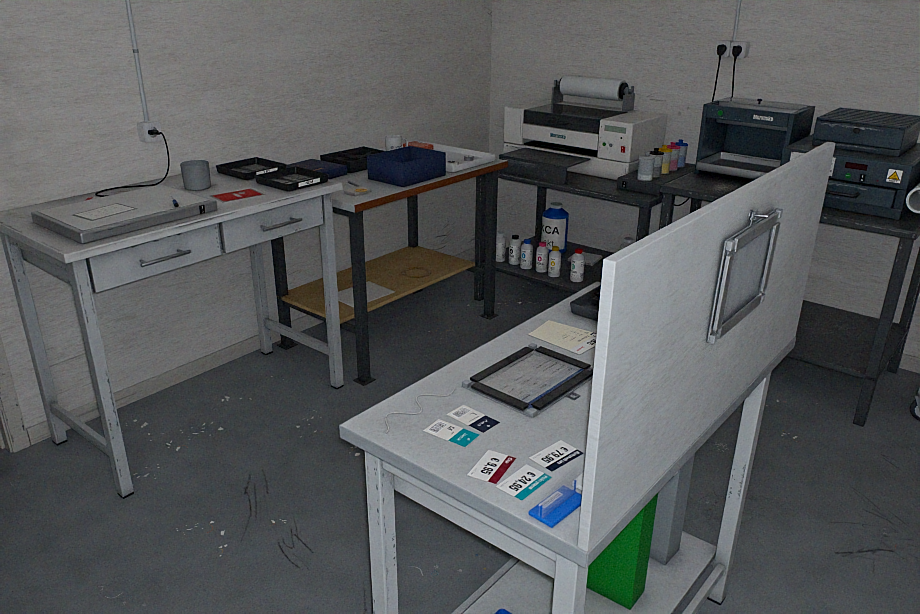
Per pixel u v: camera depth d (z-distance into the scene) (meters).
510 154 3.655
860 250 3.341
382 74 3.670
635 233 4.037
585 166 3.618
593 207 4.153
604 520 1.139
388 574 1.571
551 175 3.496
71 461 2.702
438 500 1.426
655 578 1.975
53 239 2.230
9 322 2.626
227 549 2.295
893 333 3.197
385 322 3.791
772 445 2.817
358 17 3.462
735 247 1.224
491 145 4.469
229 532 2.365
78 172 2.673
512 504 1.222
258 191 2.727
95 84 2.637
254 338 3.478
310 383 3.225
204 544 2.314
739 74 3.438
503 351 1.715
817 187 1.586
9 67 2.415
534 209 4.414
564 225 4.023
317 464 2.695
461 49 4.064
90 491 2.546
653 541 2.020
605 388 1.011
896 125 2.749
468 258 4.601
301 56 3.276
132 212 2.360
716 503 2.507
